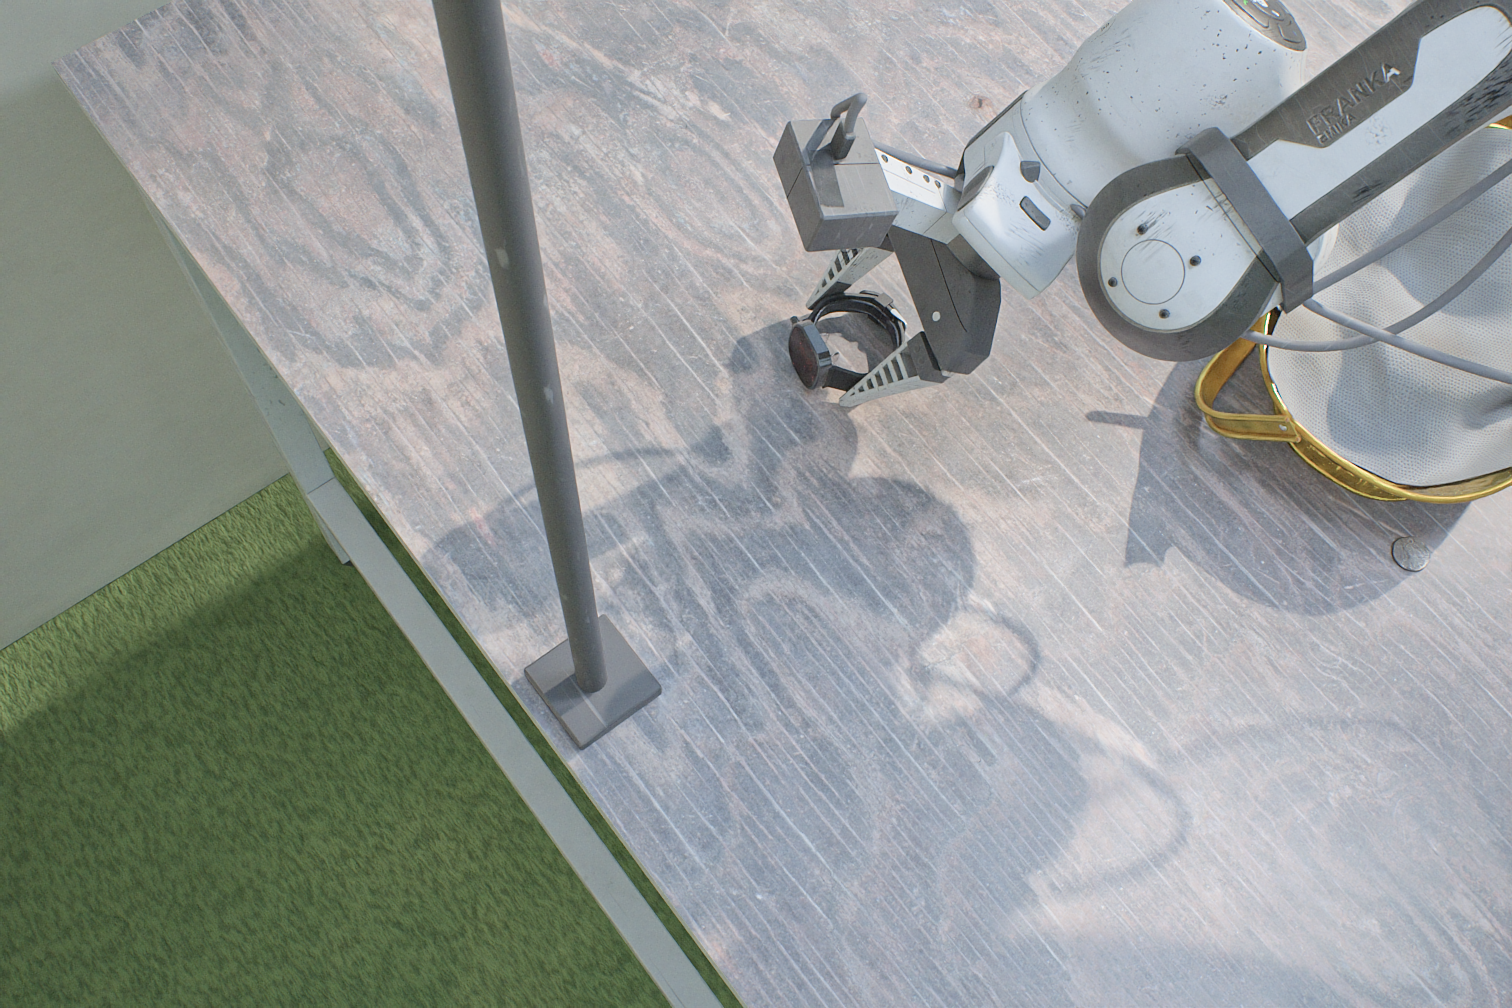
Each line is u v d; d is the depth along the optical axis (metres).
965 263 0.917
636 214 1.074
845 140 0.820
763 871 0.889
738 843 0.895
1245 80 0.795
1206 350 0.768
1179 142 0.825
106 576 1.861
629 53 1.133
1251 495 1.001
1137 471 1.005
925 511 0.987
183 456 1.775
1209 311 0.747
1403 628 0.966
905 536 0.980
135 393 1.634
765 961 0.868
